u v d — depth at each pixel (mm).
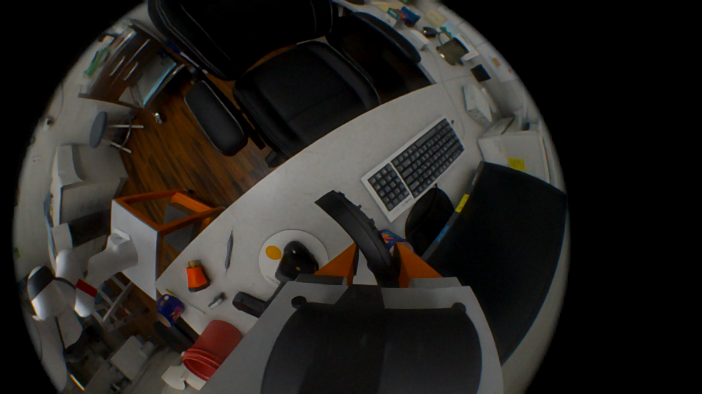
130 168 1097
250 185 1107
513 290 98
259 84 454
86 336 127
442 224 367
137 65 305
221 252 468
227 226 442
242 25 199
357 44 477
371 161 363
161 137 1006
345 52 376
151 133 991
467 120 260
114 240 463
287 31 269
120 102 446
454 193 355
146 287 597
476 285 182
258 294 503
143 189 1159
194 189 1138
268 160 962
